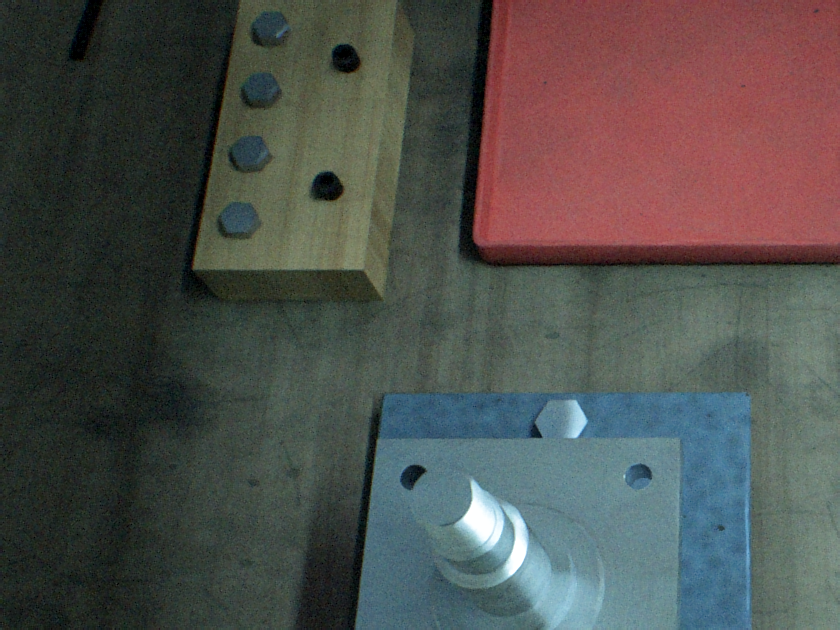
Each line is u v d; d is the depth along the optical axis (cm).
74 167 45.9
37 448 41.8
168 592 39.9
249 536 40.6
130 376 42.8
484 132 44.6
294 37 45.1
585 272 44.3
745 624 38.3
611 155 45.7
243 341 43.3
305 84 44.3
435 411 41.0
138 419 42.2
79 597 39.9
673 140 46.0
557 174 45.4
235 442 41.9
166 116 46.7
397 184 45.6
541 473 34.0
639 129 46.2
